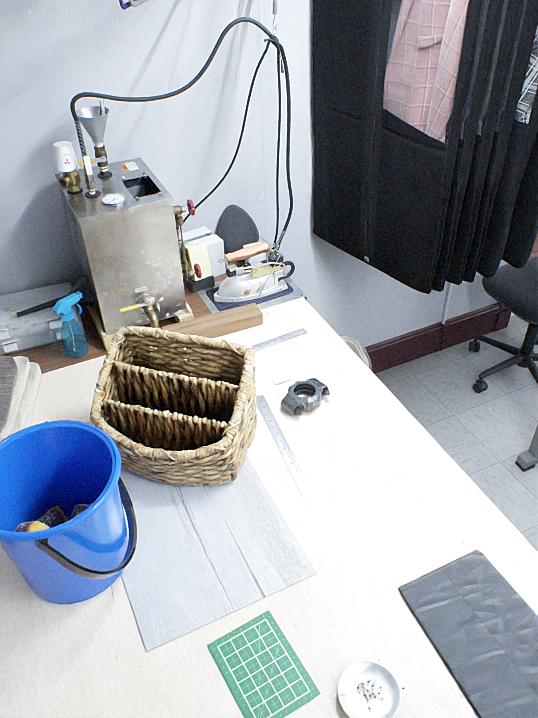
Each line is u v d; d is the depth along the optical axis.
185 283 2.122
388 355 3.034
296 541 1.338
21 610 1.233
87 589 1.223
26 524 1.198
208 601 1.238
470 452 2.676
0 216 1.868
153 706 1.095
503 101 1.736
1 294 2.010
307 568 1.289
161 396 1.510
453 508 1.400
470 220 1.920
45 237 1.966
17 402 1.627
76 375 1.761
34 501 1.317
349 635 1.185
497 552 1.314
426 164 1.788
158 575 1.283
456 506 1.404
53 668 1.147
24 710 1.093
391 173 1.908
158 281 1.819
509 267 2.830
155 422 1.443
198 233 2.127
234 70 1.924
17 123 1.743
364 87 1.858
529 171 1.973
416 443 1.548
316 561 1.305
